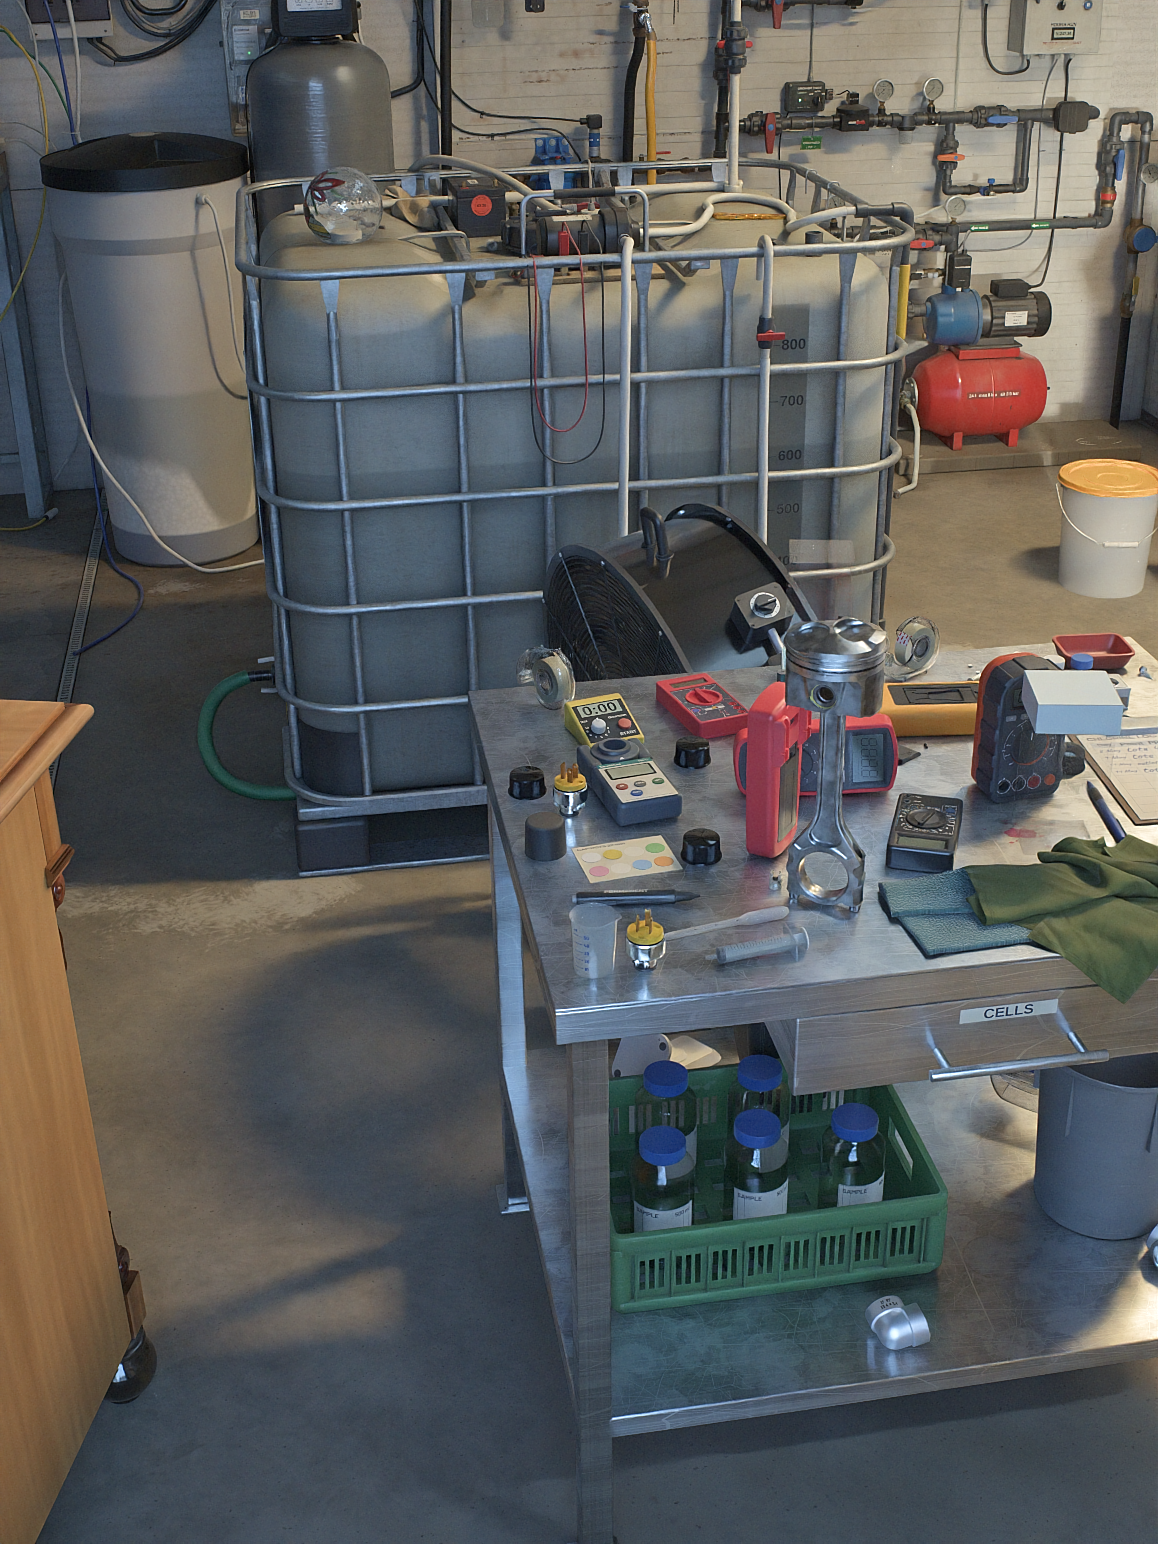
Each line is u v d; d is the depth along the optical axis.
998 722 1.976
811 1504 2.154
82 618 4.705
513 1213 2.631
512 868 1.954
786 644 1.708
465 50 5.230
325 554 3.253
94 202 4.514
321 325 3.068
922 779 2.080
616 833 1.980
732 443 3.275
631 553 2.702
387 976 3.189
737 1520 2.136
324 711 3.353
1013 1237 2.199
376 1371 2.359
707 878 1.891
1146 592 4.734
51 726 1.904
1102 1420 2.259
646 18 5.112
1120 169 5.552
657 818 1.994
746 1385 1.996
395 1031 3.041
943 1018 1.767
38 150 5.121
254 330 3.145
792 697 1.724
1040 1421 2.260
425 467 3.203
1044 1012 1.783
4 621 4.697
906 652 2.304
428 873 3.506
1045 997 1.776
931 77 5.396
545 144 5.368
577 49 5.278
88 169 4.472
